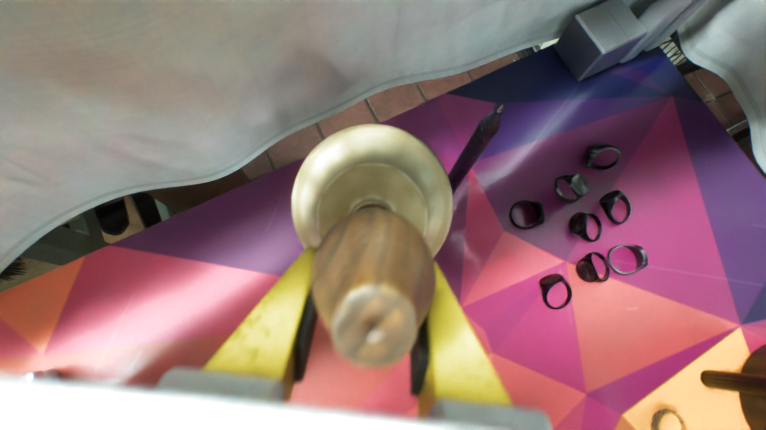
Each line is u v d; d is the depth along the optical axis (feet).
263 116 0.865
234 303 0.890
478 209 0.978
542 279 0.932
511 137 1.033
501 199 0.989
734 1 0.980
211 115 0.749
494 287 0.932
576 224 0.956
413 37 0.893
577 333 0.916
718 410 0.891
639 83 1.096
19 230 0.844
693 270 0.970
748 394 0.875
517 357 0.895
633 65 1.110
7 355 0.839
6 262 0.875
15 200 0.776
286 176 0.972
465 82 4.083
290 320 0.288
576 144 1.039
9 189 0.746
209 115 0.746
